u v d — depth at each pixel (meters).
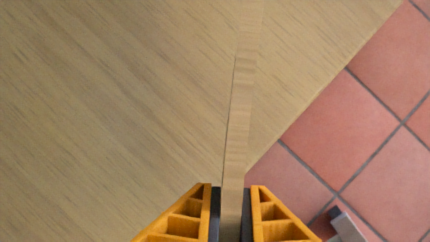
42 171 0.490
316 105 1.368
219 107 0.480
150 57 0.483
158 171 0.484
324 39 0.474
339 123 1.366
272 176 1.378
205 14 0.479
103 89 0.485
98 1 0.484
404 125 1.358
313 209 1.373
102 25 0.484
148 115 0.484
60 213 0.490
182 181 0.483
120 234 0.487
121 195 0.486
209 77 0.480
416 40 1.350
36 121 0.490
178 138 0.482
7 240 0.494
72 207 0.489
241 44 0.128
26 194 0.491
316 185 1.372
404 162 1.358
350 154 1.366
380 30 1.355
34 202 0.491
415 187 1.358
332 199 1.372
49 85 0.488
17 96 0.490
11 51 0.490
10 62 0.490
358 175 1.366
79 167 0.488
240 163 0.129
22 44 0.489
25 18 0.488
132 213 0.486
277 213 0.136
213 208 0.135
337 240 1.167
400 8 1.351
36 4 0.488
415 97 1.353
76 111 0.487
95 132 0.487
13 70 0.490
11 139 0.491
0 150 0.492
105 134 0.486
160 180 0.484
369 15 0.471
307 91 0.475
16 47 0.489
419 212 1.358
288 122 0.477
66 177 0.489
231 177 0.130
